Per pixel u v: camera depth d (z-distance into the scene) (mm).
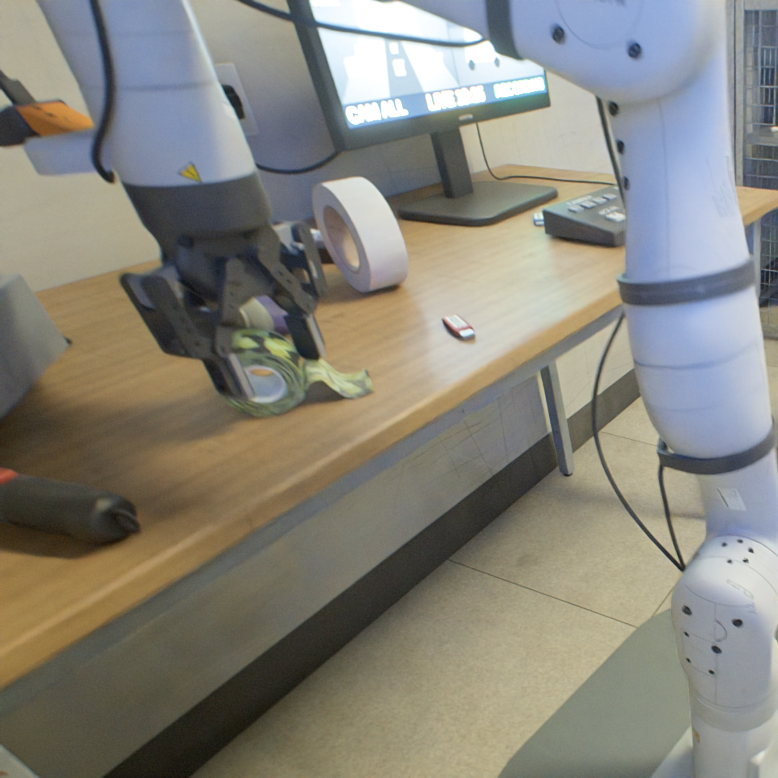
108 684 930
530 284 779
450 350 632
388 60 854
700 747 672
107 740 946
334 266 830
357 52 812
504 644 1287
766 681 580
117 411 538
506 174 1266
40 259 759
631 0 309
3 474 398
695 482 1719
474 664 1249
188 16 398
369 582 1300
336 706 1174
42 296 746
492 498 1570
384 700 1184
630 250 433
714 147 409
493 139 1310
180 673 1015
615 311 840
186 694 1031
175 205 421
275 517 459
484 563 1472
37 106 439
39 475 466
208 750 1086
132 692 960
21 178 730
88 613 372
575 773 756
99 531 393
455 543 1493
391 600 1363
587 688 849
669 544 1524
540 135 1422
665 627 931
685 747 771
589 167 1595
